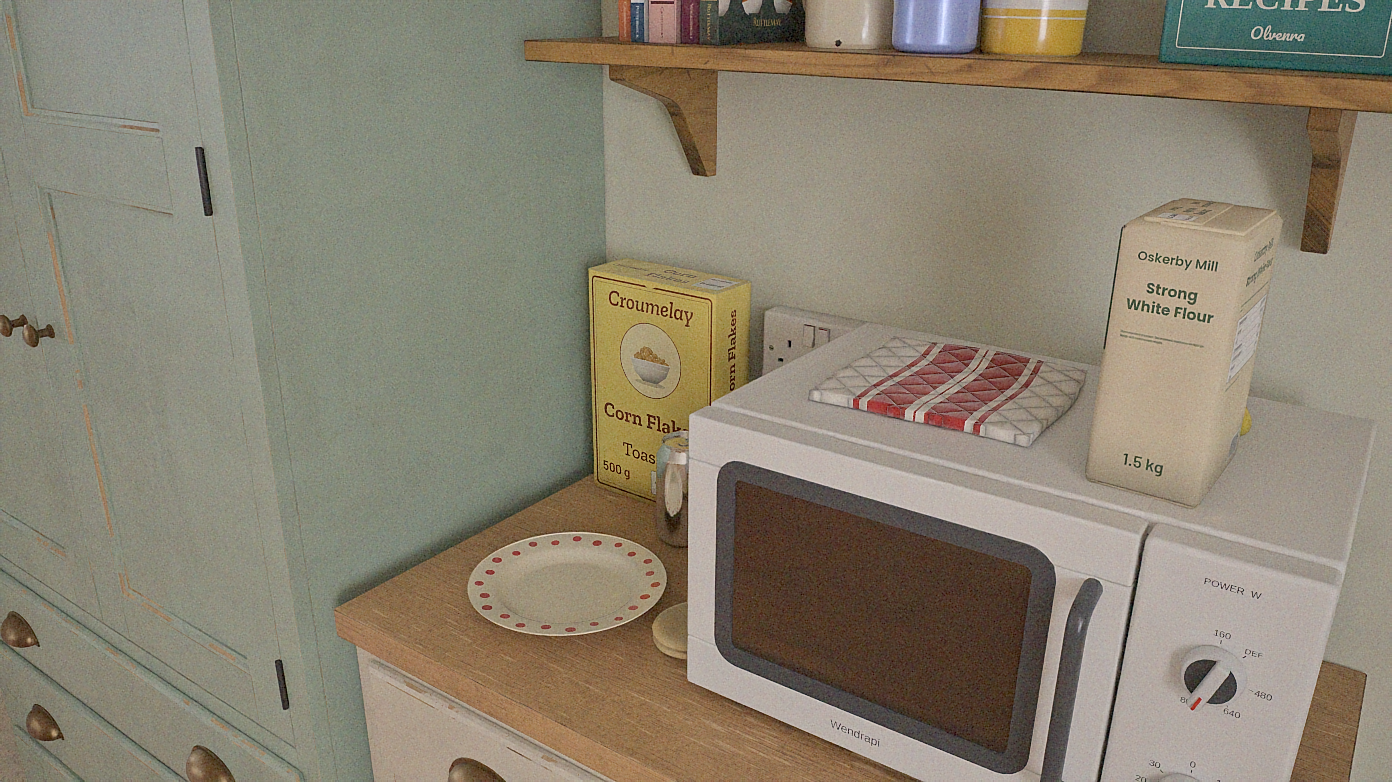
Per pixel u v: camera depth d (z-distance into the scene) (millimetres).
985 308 1131
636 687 980
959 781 820
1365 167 893
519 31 1199
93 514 1347
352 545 1156
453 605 1108
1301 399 975
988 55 881
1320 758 889
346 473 1129
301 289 1034
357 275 1086
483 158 1196
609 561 1177
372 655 1122
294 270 1023
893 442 817
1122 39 976
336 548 1139
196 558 1231
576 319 1390
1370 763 1030
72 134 1098
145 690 1379
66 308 1234
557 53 1084
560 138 1293
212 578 1221
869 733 859
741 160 1253
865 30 959
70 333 1244
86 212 1148
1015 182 1073
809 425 848
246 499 1100
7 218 1249
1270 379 986
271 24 948
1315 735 917
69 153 1114
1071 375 932
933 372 948
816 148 1192
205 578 1232
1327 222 885
